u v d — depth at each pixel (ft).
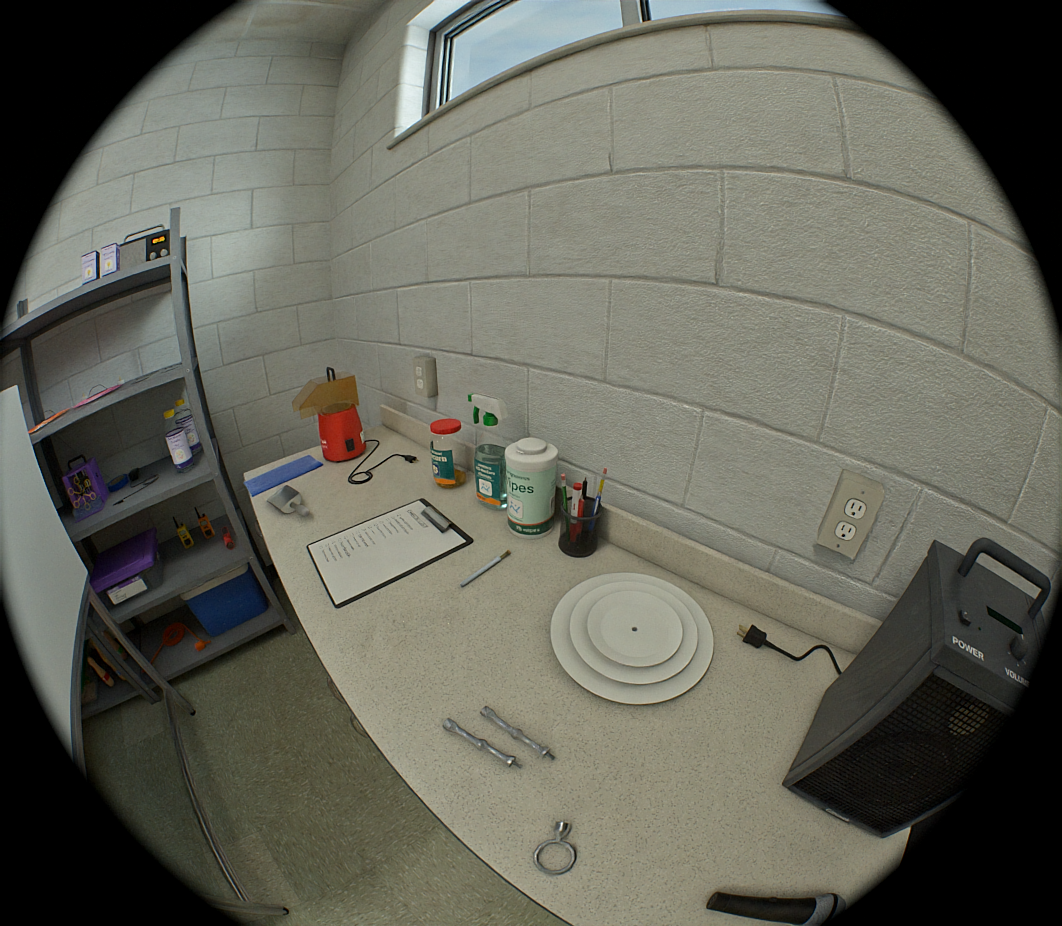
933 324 0.825
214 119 2.097
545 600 2.000
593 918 0.521
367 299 4.057
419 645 1.680
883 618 1.293
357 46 2.518
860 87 0.499
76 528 1.801
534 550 2.400
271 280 4.052
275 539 2.343
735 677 1.436
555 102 1.614
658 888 0.600
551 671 1.573
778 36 0.586
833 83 0.592
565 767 1.128
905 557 1.169
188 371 2.631
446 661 1.605
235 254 3.464
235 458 4.470
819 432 1.425
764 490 1.716
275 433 4.906
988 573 0.522
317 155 3.629
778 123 0.926
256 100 2.382
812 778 0.788
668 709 1.339
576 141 1.668
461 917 1.436
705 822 0.819
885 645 0.806
